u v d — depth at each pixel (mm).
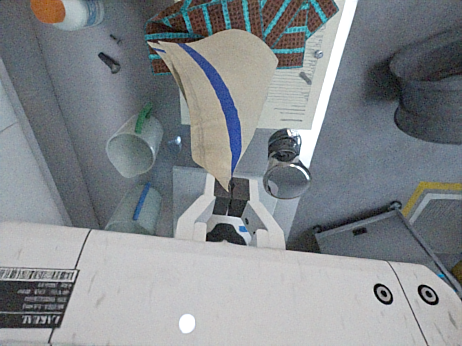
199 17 431
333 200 1890
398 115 1286
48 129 508
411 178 1772
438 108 1039
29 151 489
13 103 435
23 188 479
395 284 107
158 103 538
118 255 95
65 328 78
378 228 1798
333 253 1812
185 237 113
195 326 84
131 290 88
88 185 666
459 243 2170
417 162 1695
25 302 80
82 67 496
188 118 557
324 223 2032
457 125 1017
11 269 86
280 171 432
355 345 89
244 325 87
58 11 336
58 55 483
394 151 1645
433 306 103
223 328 85
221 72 263
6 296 80
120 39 467
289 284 99
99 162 624
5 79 412
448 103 998
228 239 562
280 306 93
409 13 1204
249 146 599
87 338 77
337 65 494
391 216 1821
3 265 86
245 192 137
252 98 241
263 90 290
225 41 356
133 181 658
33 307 80
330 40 469
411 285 108
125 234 102
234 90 233
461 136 1027
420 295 105
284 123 564
